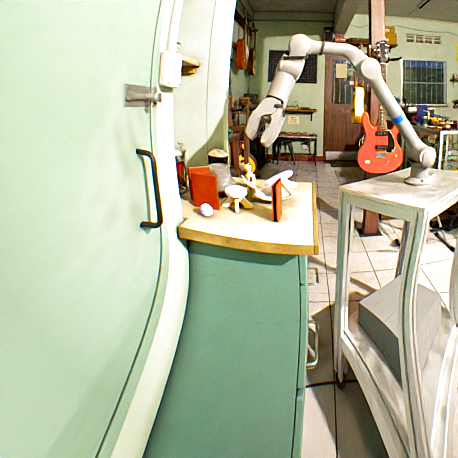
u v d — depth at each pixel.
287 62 0.847
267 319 0.546
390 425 0.687
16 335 0.275
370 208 0.804
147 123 0.441
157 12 0.466
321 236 2.052
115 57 0.337
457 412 0.831
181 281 0.502
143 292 0.397
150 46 0.452
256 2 4.944
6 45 0.227
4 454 0.309
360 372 0.754
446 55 5.645
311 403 0.804
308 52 0.877
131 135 0.379
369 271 1.462
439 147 2.143
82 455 0.390
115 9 0.328
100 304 0.335
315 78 5.396
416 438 0.631
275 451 0.535
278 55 5.391
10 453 0.313
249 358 0.538
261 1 4.900
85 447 0.389
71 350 0.323
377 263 1.566
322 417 0.786
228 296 0.545
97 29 0.297
